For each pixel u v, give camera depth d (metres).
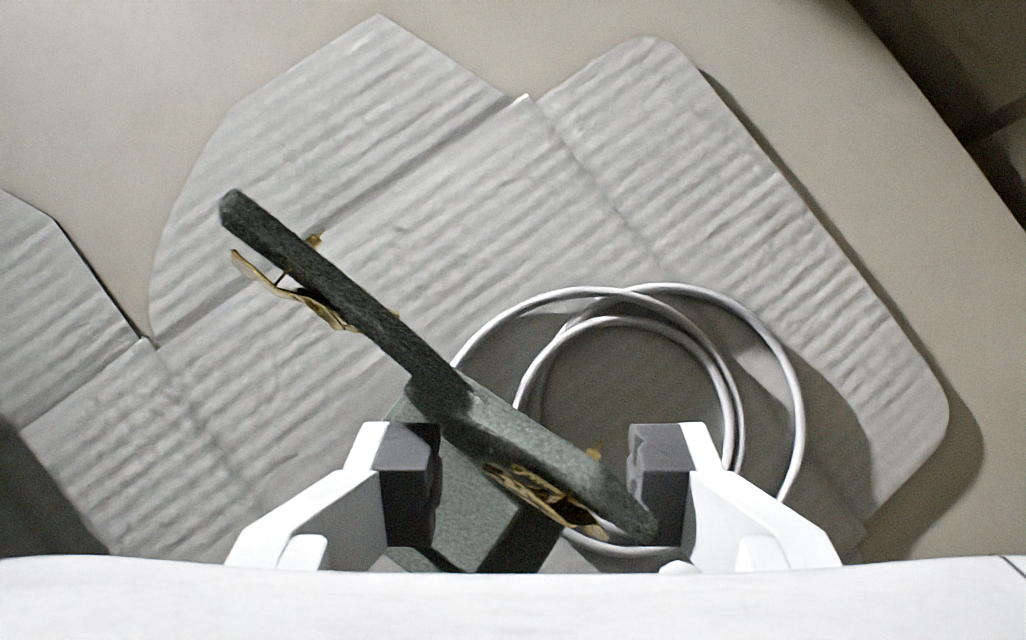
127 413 0.246
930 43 0.318
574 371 0.268
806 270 0.285
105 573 0.076
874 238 0.294
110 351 0.249
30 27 0.267
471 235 0.271
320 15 0.282
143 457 0.245
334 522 0.103
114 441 0.244
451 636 0.070
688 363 0.273
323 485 0.107
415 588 0.077
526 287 0.271
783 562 0.090
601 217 0.279
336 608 0.073
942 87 0.329
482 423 0.101
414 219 0.270
